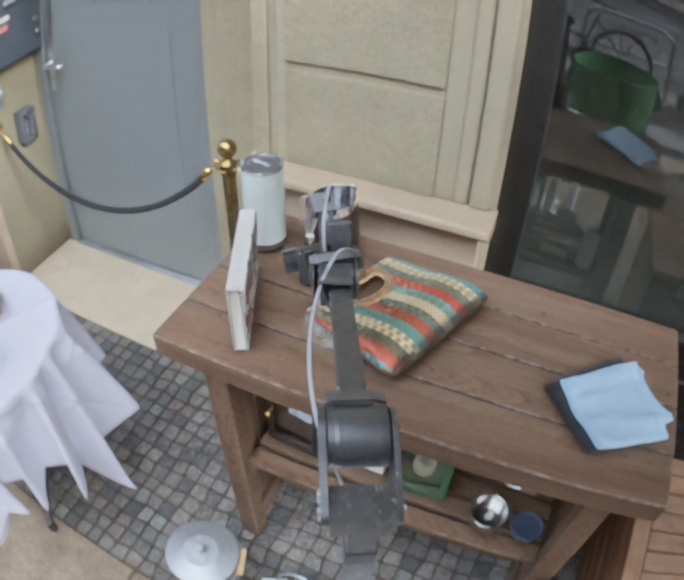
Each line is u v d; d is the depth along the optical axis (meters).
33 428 1.358
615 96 2.664
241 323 1.112
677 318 2.266
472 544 1.319
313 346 1.178
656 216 2.899
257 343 1.178
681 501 1.254
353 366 0.704
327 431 0.596
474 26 1.137
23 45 2.026
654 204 2.916
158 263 2.773
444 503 1.411
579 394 1.065
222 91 1.979
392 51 1.241
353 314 0.826
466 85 1.230
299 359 1.150
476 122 1.272
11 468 1.371
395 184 1.457
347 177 1.495
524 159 1.503
